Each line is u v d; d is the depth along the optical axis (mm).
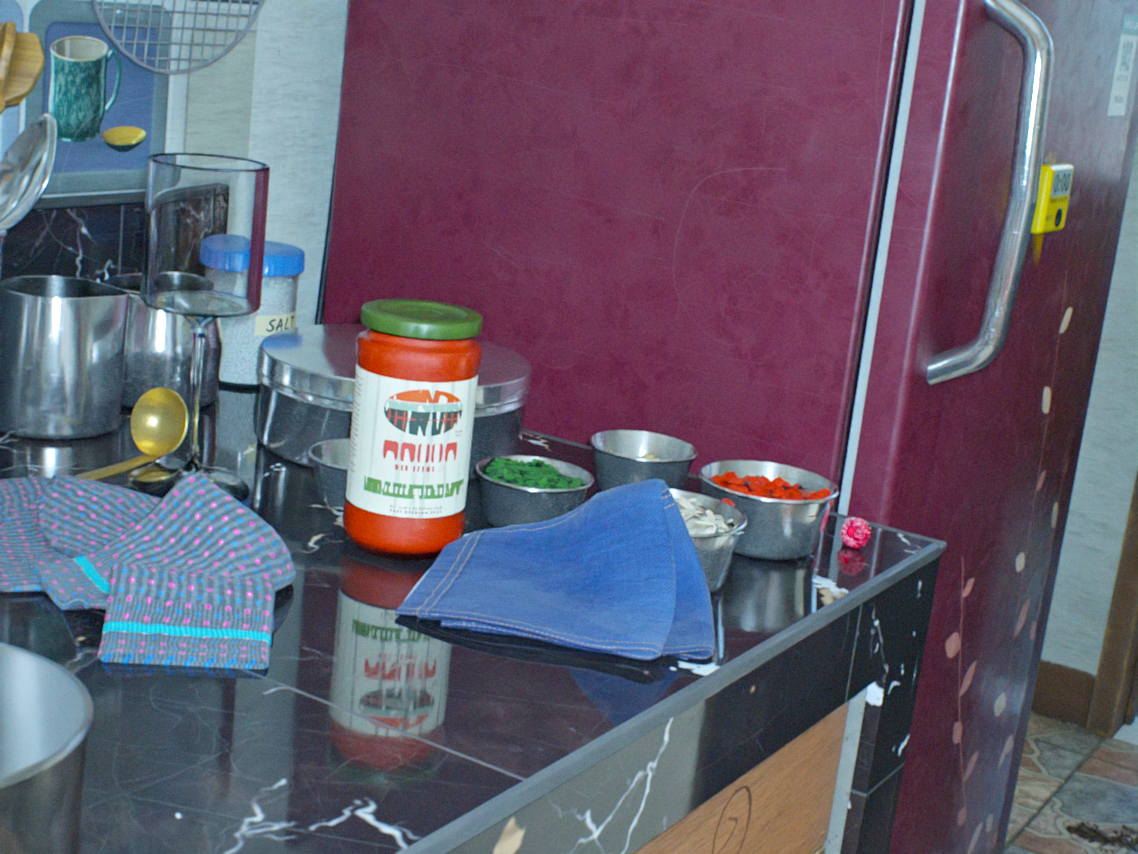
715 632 995
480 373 1248
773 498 1148
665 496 1006
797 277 1334
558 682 900
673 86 1365
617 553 1000
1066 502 1767
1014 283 1279
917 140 1266
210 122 1468
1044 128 1254
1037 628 1772
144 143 1410
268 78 1524
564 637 939
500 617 952
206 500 971
